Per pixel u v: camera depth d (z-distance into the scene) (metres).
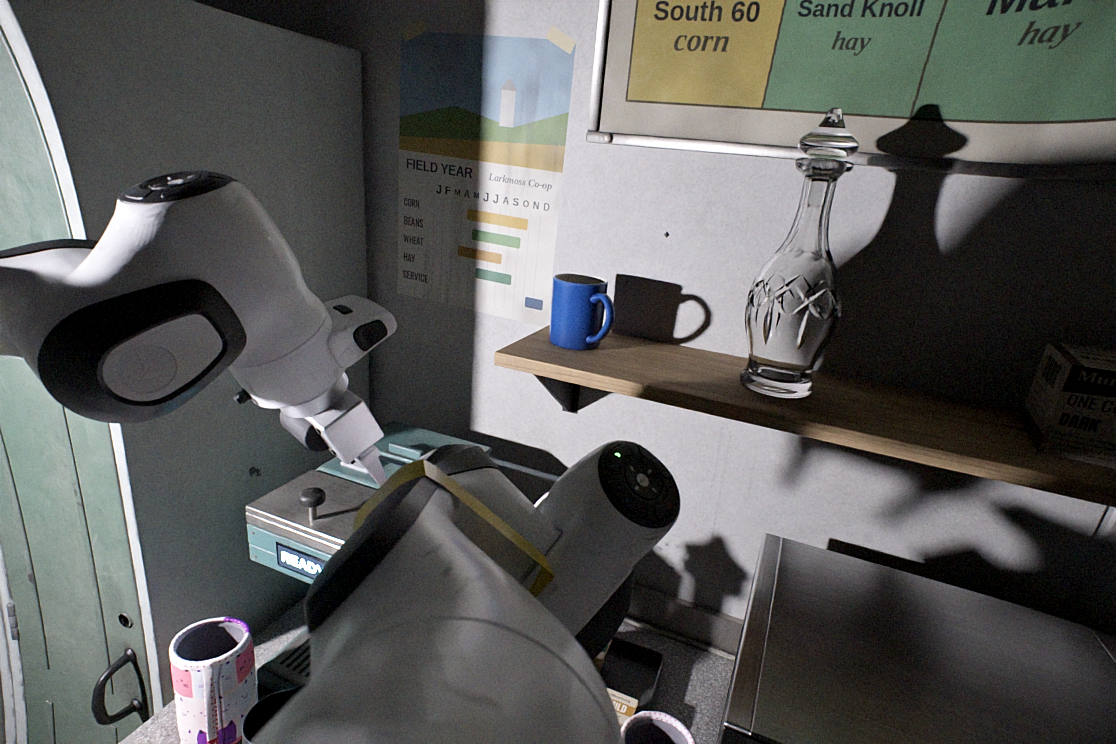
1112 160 0.697
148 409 0.410
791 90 0.789
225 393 0.885
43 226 0.698
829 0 0.748
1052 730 0.613
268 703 0.764
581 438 1.064
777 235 0.854
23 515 0.893
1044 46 0.691
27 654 0.992
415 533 0.260
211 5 1.106
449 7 0.941
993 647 0.704
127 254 0.394
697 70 0.824
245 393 0.502
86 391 0.386
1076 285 0.744
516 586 0.244
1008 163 0.723
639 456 0.449
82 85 0.656
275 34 0.840
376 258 1.123
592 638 0.407
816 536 0.953
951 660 0.677
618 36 0.850
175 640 0.786
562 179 0.948
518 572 0.402
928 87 0.734
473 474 0.423
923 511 0.882
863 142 0.775
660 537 0.428
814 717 0.588
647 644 1.056
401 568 0.239
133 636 0.881
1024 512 0.833
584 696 0.179
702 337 0.933
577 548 0.411
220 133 0.796
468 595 0.213
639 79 0.855
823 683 0.629
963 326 0.799
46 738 1.034
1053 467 0.640
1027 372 0.787
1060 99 0.697
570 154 0.933
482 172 0.995
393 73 1.007
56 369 0.378
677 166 0.879
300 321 0.478
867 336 0.846
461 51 0.953
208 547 0.914
